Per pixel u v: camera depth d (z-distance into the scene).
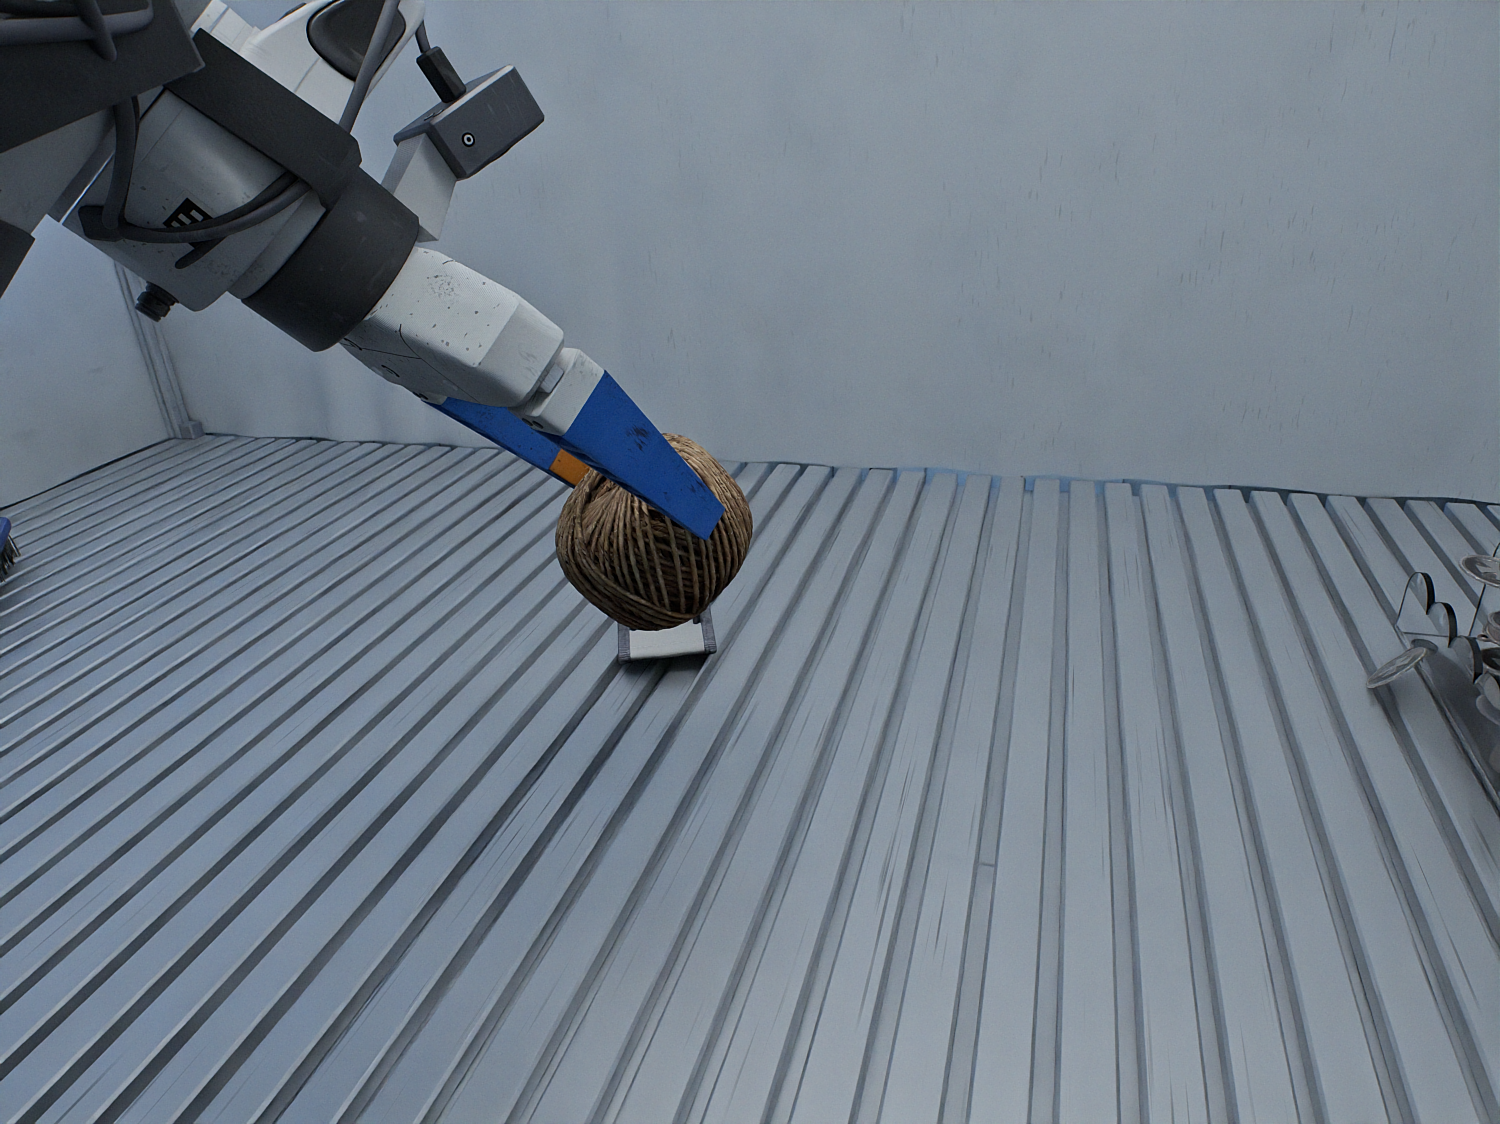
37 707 0.613
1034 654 0.607
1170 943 0.397
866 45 0.767
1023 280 0.808
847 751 0.528
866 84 0.780
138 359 1.104
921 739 0.534
